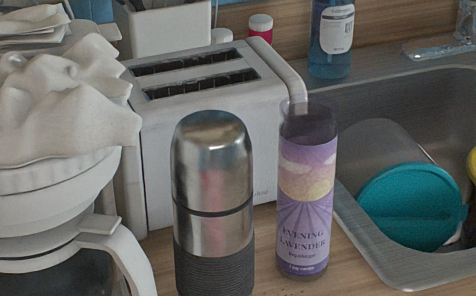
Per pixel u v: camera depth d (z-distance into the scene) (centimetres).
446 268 90.4
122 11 108.8
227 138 69.0
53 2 116.5
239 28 129.6
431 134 137.1
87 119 58.9
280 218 86.3
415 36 141.1
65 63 62.7
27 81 60.2
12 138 58.3
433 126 136.5
